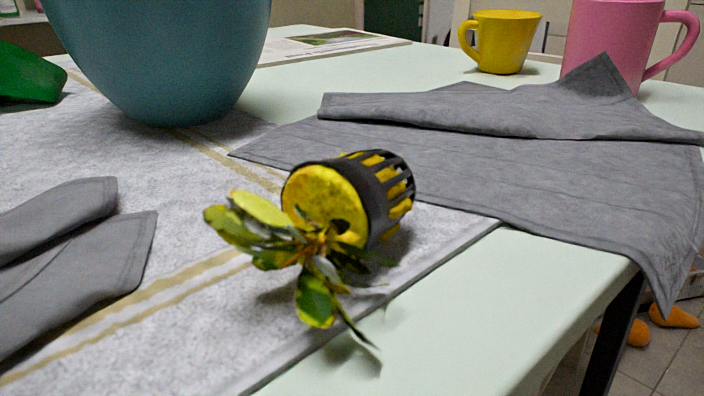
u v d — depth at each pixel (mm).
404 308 206
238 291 210
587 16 452
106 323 193
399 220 235
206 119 405
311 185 208
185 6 321
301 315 173
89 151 360
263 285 214
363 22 3382
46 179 316
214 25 339
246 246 196
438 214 270
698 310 1291
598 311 226
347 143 371
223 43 352
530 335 191
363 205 200
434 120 394
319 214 212
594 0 443
